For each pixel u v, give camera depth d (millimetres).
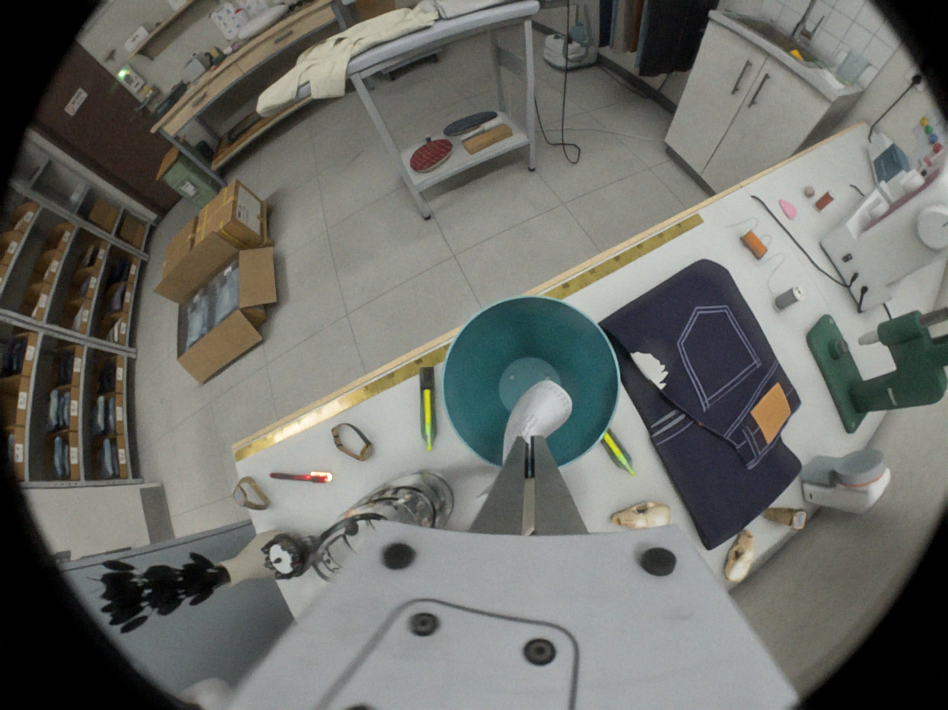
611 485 340
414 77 1991
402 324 1285
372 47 656
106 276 1633
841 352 292
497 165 1501
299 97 668
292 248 1549
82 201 1182
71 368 951
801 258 384
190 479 1179
